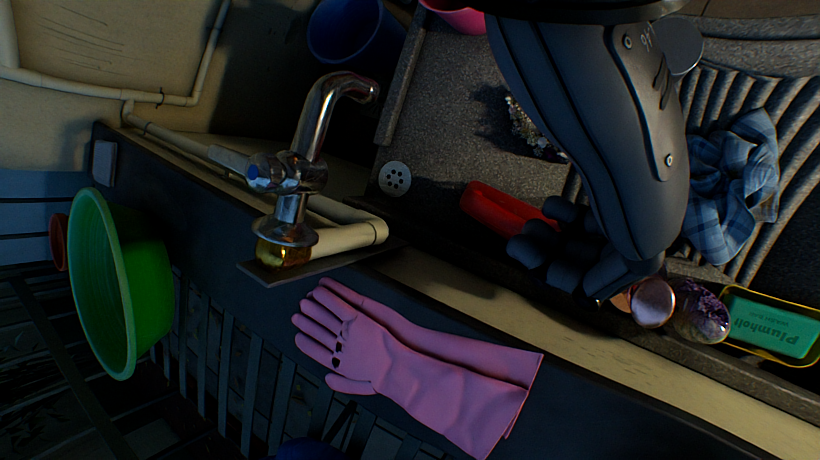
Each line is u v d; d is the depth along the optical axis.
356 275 0.373
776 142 0.342
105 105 0.715
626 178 0.074
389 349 0.354
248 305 0.452
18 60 0.541
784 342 0.350
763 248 0.373
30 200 0.629
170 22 0.768
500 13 0.059
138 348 0.463
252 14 0.992
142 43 0.729
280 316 0.428
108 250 0.602
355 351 0.367
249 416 0.490
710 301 0.331
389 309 0.359
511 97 0.515
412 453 0.369
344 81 0.278
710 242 0.367
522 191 0.533
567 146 0.075
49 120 0.619
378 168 0.634
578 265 0.147
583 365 0.333
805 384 0.364
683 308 0.348
